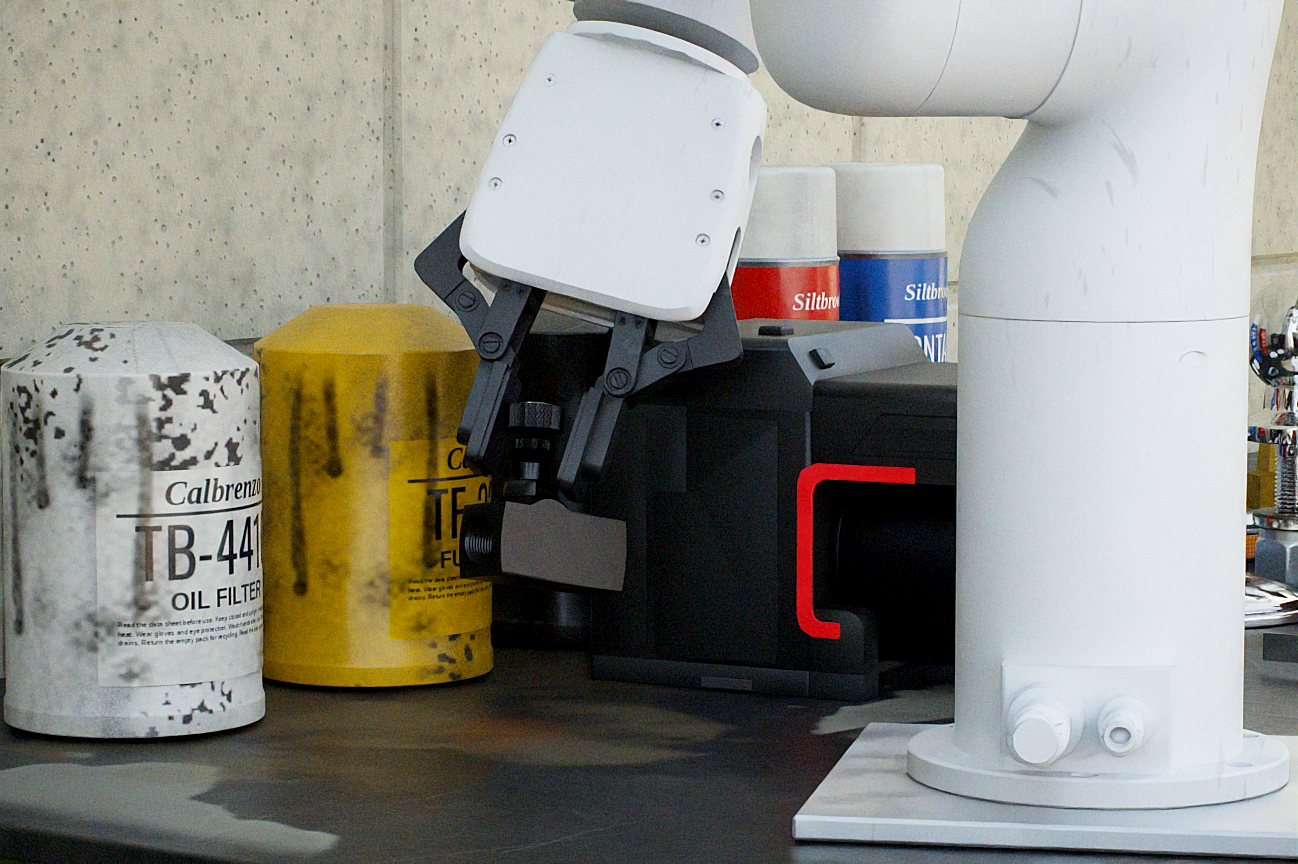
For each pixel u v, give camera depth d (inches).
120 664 53.06
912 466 56.33
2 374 53.91
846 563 57.71
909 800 47.42
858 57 45.64
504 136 56.30
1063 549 47.17
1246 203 47.65
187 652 53.33
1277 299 69.49
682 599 58.17
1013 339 47.30
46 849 47.20
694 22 55.95
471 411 56.00
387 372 57.27
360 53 66.14
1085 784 46.75
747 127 56.14
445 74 68.16
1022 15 45.85
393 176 67.27
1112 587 47.10
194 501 53.19
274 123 64.34
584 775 51.00
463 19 68.51
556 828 47.37
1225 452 47.62
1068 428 47.01
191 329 54.12
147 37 61.61
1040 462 47.20
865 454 56.65
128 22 61.22
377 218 66.79
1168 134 46.73
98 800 49.19
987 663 48.01
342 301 66.12
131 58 61.32
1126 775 47.01
